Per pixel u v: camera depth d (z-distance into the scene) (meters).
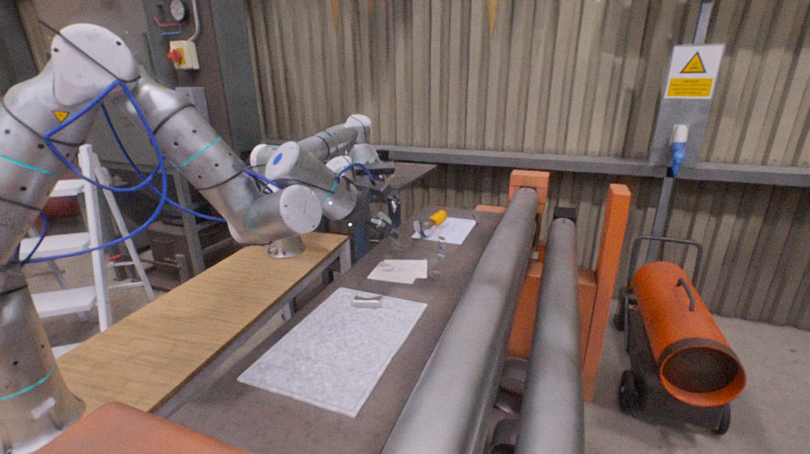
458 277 1.017
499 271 0.825
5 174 0.575
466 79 2.543
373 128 2.872
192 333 1.064
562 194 2.538
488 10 2.370
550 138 2.456
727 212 2.246
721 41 2.016
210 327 1.090
